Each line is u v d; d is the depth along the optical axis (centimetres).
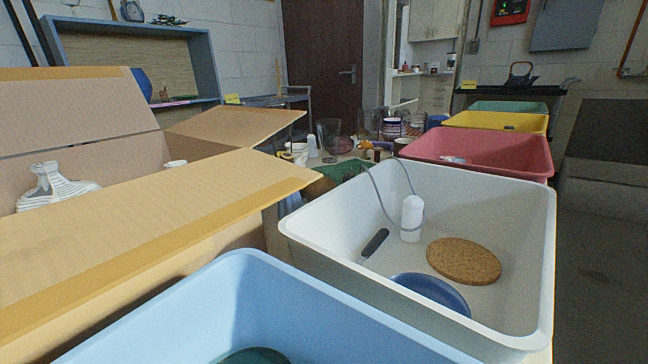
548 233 28.5
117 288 28.6
